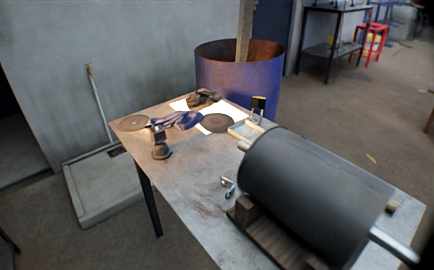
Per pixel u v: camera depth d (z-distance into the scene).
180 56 2.083
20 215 1.489
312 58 3.505
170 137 0.811
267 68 1.243
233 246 0.469
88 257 1.239
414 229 0.441
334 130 2.104
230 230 0.501
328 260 0.365
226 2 2.121
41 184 1.743
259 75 1.249
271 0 2.534
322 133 2.079
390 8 4.931
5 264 1.065
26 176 1.836
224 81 1.285
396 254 0.303
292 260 0.416
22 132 2.424
